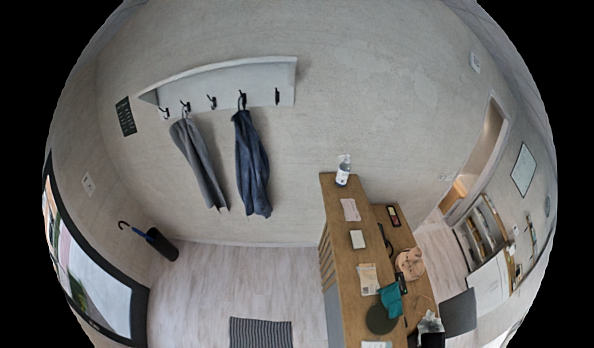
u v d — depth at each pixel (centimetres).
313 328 115.7
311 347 101.1
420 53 47.8
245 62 42.6
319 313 127.0
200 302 120.6
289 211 133.2
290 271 158.1
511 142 62.9
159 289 116.0
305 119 79.8
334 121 81.0
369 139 88.9
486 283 76.0
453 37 28.5
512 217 68.0
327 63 59.3
